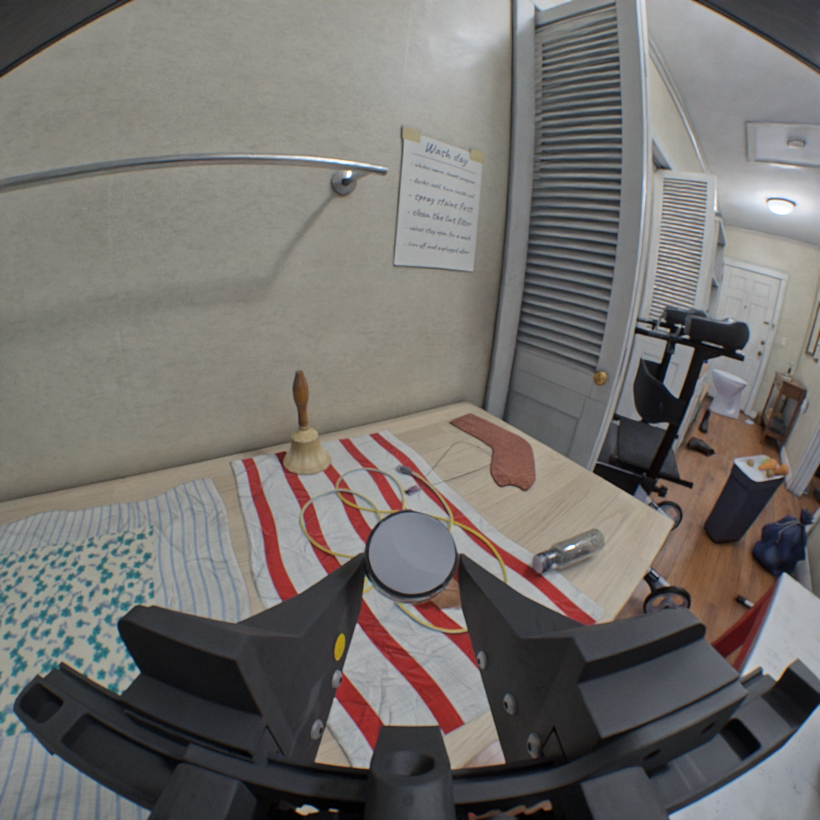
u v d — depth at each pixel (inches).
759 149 41.70
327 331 21.96
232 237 15.97
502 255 28.36
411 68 16.37
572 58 19.42
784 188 50.62
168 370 16.46
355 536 15.50
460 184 22.87
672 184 47.71
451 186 22.53
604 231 24.79
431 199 22.12
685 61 28.84
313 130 15.58
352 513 17.04
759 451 85.56
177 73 9.33
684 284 53.30
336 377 23.68
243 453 21.04
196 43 8.88
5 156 5.64
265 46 11.05
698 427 105.39
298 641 2.09
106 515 12.73
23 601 6.18
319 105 14.90
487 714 7.38
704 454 85.03
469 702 7.84
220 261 16.13
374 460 21.92
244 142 13.74
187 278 15.32
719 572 41.08
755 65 20.17
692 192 45.81
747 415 121.66
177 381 17.03
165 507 14.74
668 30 23.63
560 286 27.89
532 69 20.47
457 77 18.38
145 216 12.35
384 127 17.83
